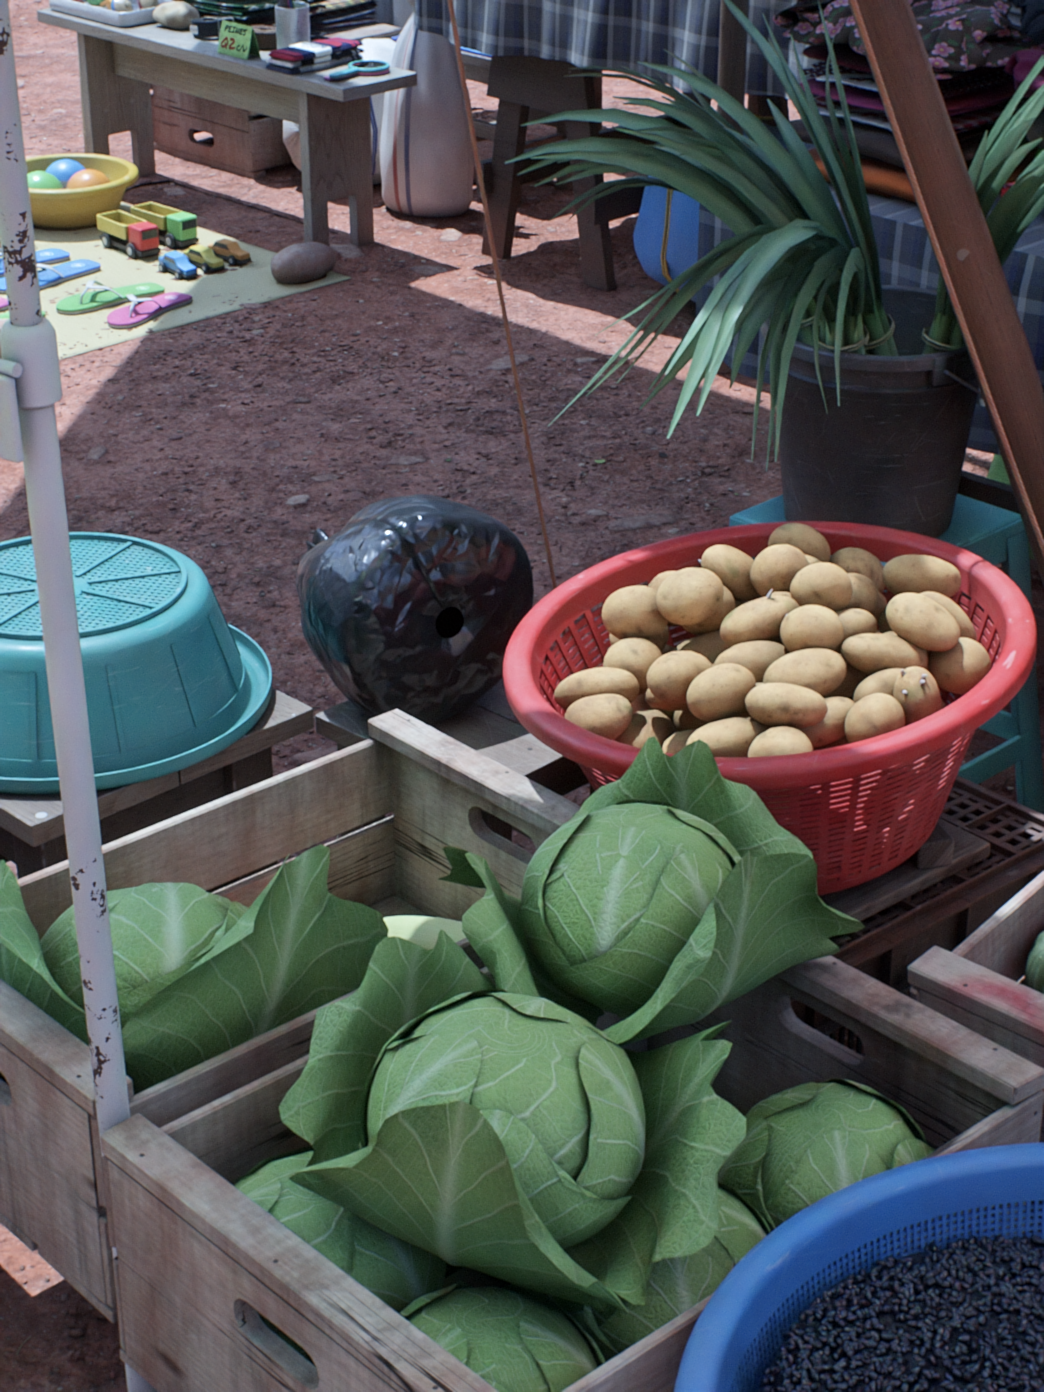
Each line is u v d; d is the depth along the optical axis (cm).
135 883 245.7
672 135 289.8
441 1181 181.5
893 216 317.8
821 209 278.7
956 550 261.3
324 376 484.9
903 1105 217.0
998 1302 182.4
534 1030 190.7
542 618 259.8
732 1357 176.9
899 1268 187.3
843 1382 174.5
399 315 517.5
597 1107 187.3
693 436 455.7
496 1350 183.4
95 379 483.0
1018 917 229.1
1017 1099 204.0
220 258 552.7
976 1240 192.6
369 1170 185.1
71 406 470.2
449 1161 180.1
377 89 531.5
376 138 592.4
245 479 437.7
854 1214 188.9
